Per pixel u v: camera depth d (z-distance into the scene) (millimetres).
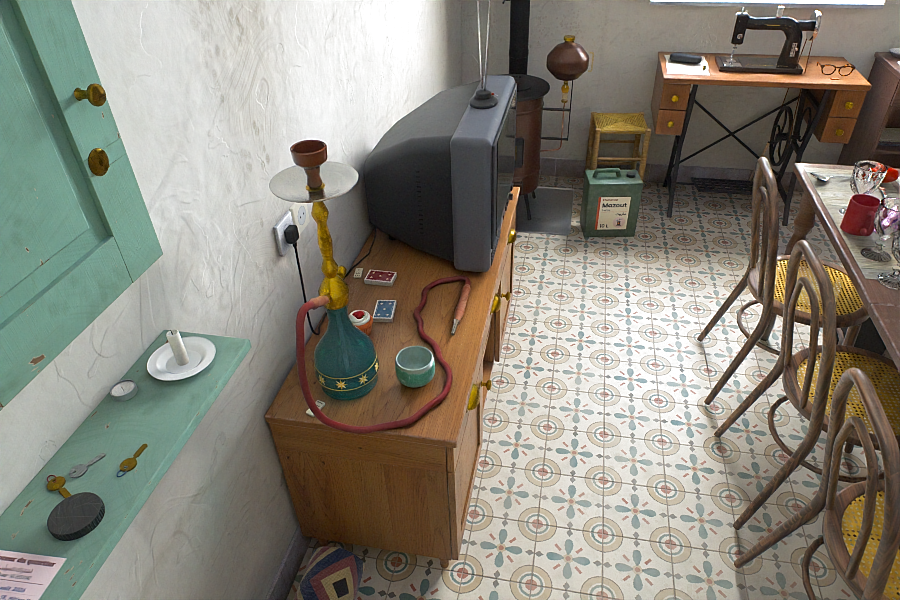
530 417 2329
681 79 3007
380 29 2163
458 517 1696
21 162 623
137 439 933
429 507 1649
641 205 3595
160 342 1111
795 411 2322
